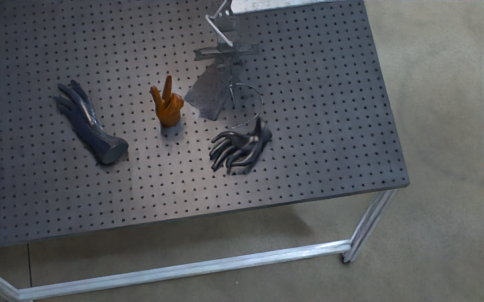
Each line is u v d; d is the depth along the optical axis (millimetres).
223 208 1829
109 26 2013
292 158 1878
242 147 1862
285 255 2476
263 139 1862
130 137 1896
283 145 1891
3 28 2008
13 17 2021
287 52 1988
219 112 1916
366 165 1873
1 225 1810
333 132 1905
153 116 1917
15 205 1833
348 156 1881
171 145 1889
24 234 1802
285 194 1844
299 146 1890
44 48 1987
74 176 1857
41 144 1887
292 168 1868
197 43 1996
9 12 2026
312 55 1985
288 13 2031
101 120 1912
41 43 1992
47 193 1840
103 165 1868
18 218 1817
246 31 2010
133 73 1962
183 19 2022
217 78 1956
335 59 1981
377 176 1862
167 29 2011
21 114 1917
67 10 2030
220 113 1922
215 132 1902
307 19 2025
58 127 1905
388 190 1920
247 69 1969
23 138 1893
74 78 1955
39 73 1960
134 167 1867
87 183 1851
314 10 2035
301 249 2483
